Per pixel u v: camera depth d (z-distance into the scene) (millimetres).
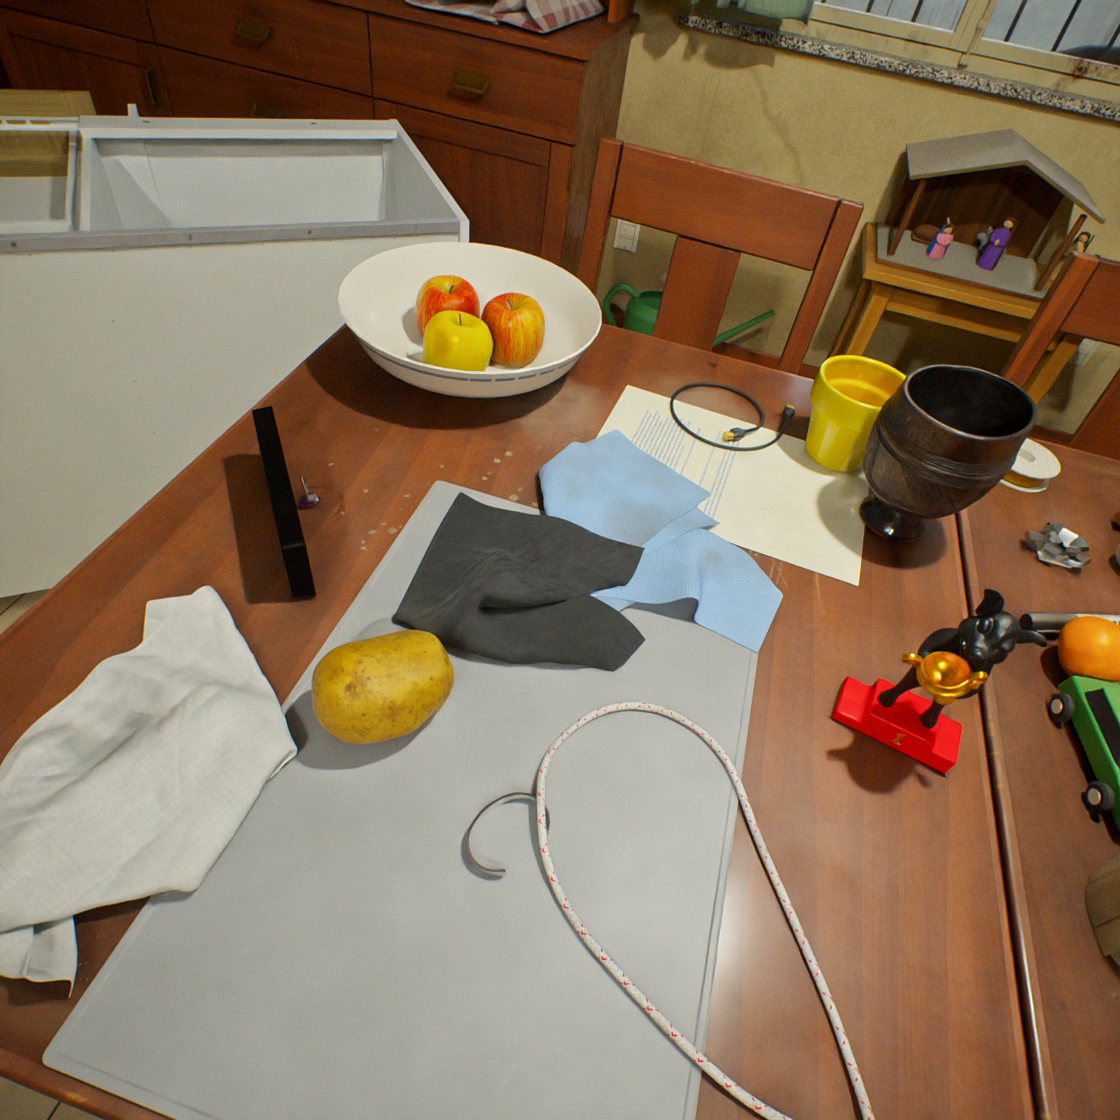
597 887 459
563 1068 391
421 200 1375
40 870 399
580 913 447
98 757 456
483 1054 390
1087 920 488
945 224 1857
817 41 1756
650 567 646
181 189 1411
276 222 1521
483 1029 398
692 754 533
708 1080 397
